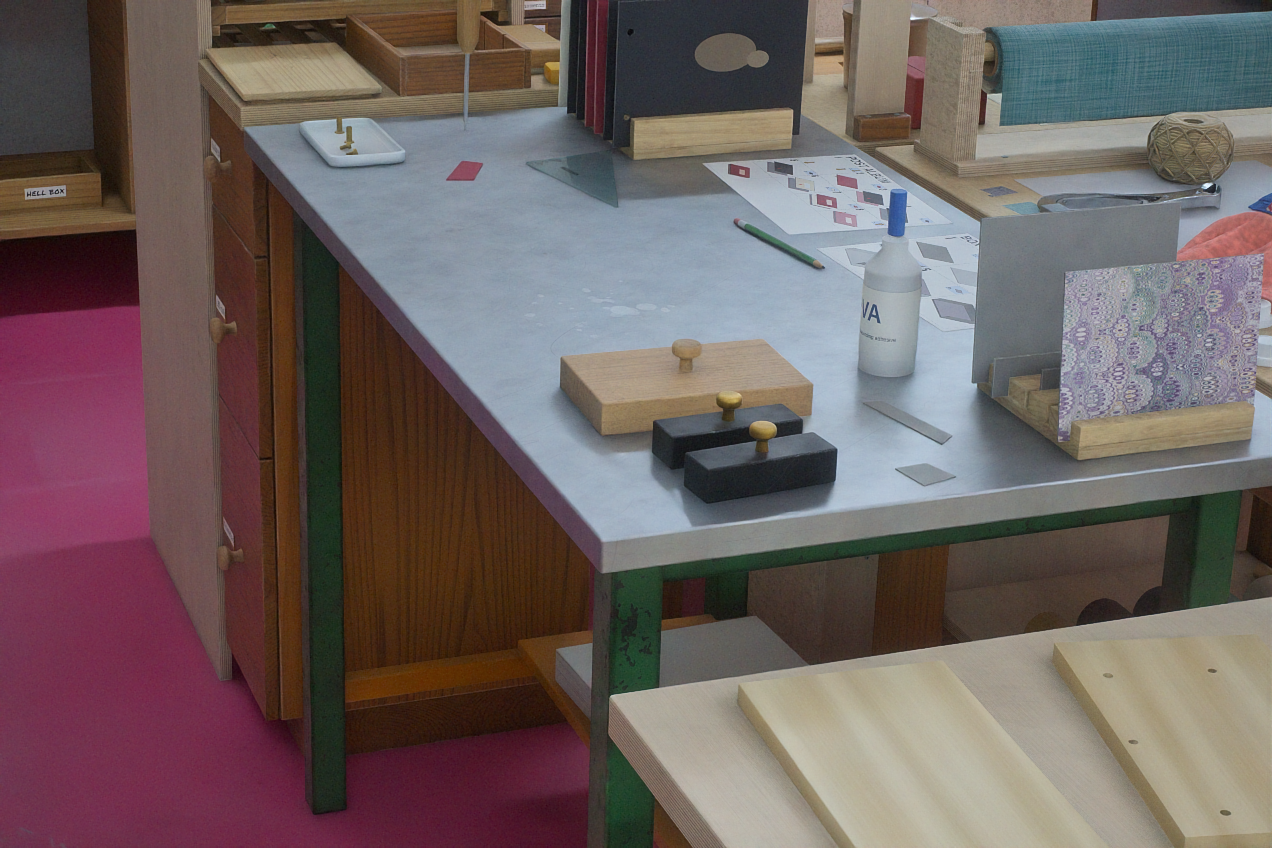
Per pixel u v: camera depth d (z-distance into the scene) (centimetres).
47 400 457.5
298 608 328.8
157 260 370.7
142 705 351.3
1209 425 214.7
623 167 290.0
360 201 274.4
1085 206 290.0
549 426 214.8
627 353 223.4
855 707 191.1
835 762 183.1
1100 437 211.1
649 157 293.5
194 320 347.7
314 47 325.0
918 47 333.2
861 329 229.0
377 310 317.6
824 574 336.0
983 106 323.4
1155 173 305.1
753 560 209.9
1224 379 216.0
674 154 294.5
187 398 359.3
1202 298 213.1
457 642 339.0
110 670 360.7
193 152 335.5
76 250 538.9
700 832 179.7
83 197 498.3
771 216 273.6
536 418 216.5
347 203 273.5
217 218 328.4
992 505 205.4
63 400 457.7
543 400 220.5
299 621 329.5
